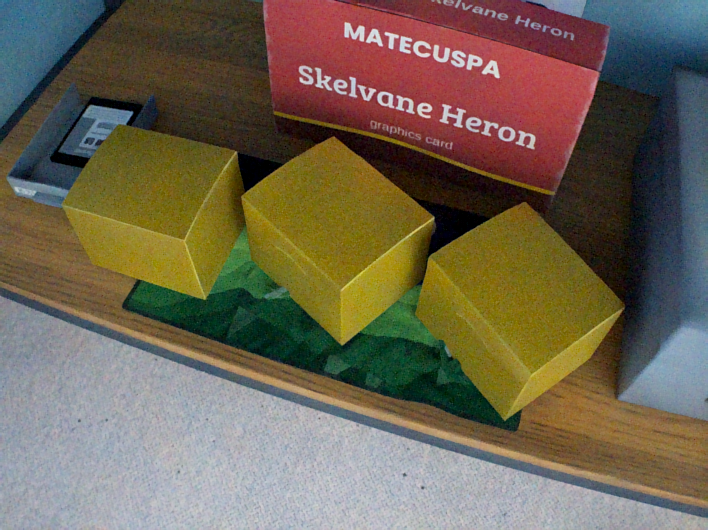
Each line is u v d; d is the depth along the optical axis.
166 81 0.753
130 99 0.736
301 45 0.592
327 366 0.557
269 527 0.682
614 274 0.615
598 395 0.545
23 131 0.708
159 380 0.774
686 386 0.492
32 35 0.833
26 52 0.833
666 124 0.574
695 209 0.483
